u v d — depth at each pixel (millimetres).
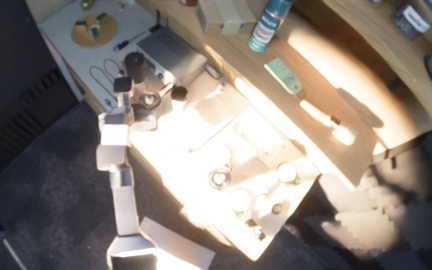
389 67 472
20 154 1389
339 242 1189
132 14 999
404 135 551
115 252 410
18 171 1349
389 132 586
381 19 307
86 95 1568
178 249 1461
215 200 810
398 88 486
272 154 914
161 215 1521
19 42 842
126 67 768
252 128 933
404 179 598
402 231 738
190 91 928
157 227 1477
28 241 1221
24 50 902
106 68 877
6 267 1100
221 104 890
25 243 1209
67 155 1488
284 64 614
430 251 674
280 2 450
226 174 727
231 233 784
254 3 625
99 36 901
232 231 787
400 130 553
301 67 627
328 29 527
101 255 1336
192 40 957
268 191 866
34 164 1400
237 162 876
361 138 598
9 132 1150
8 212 1236
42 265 1197
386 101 536
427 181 542
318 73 637
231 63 571
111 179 439
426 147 485
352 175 549
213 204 804
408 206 654
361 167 565
